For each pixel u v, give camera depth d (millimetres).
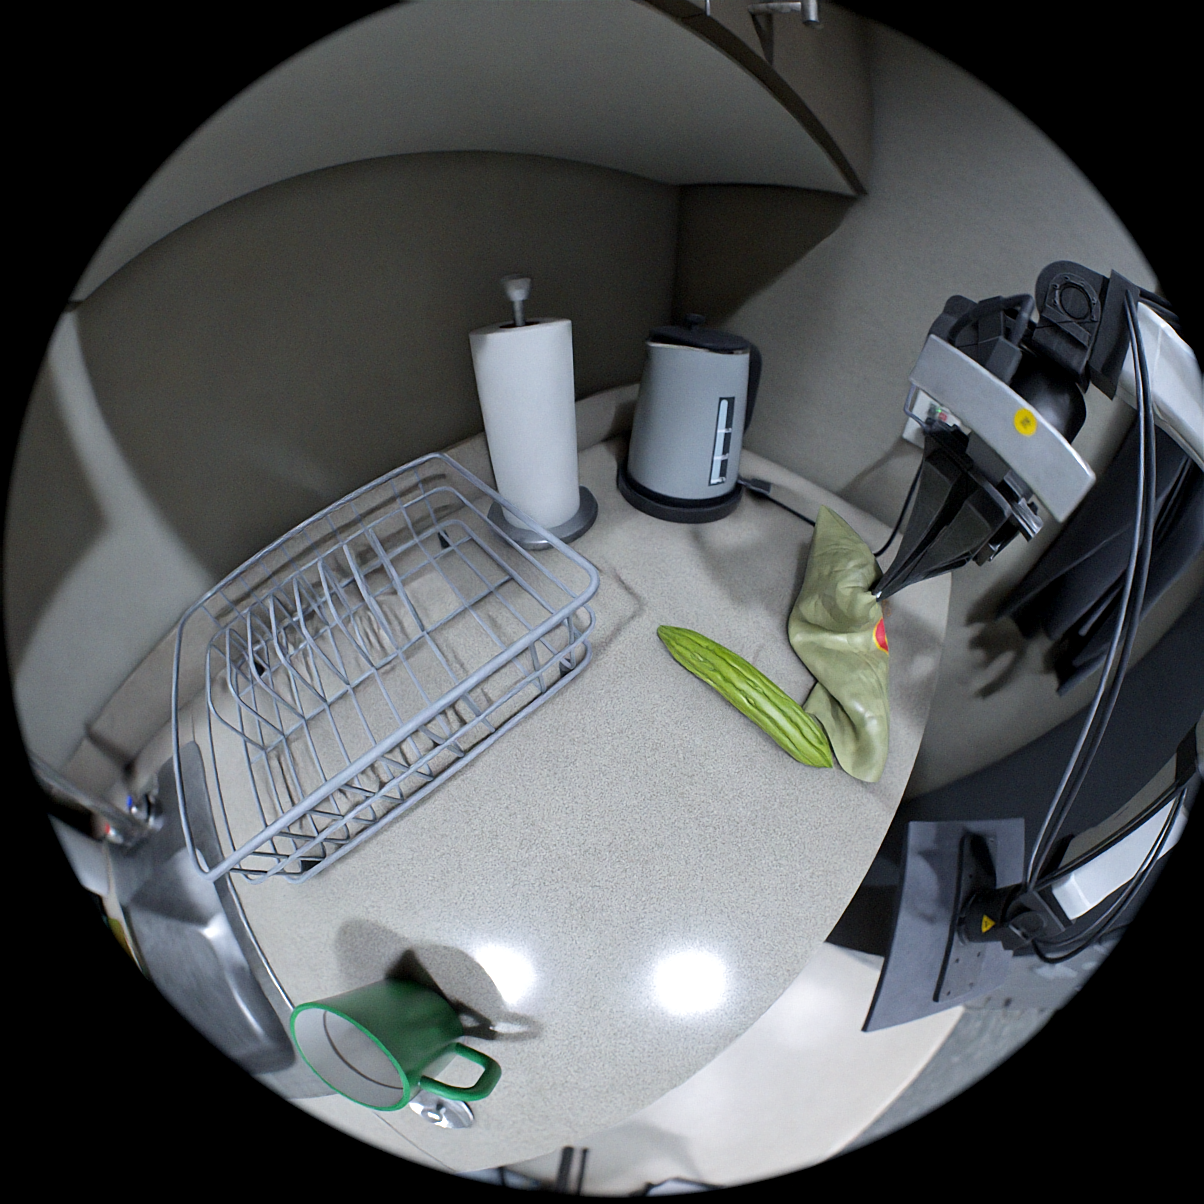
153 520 146
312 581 335
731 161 214
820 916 158
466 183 203
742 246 375
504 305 343
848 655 287
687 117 128
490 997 119
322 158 78
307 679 275
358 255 191
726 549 415
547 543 402
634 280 442
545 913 172
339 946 117
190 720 205
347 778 131
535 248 314
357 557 374
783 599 364
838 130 97
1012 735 387
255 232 94
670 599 362
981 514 110
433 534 426
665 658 316
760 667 309
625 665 310
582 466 537
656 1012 119
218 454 190
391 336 274
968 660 440
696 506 437
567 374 306
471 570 384
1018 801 292
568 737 265
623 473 489
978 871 161
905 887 185
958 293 211
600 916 172
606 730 270
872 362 362
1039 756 302
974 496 113
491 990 124
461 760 224
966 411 88
